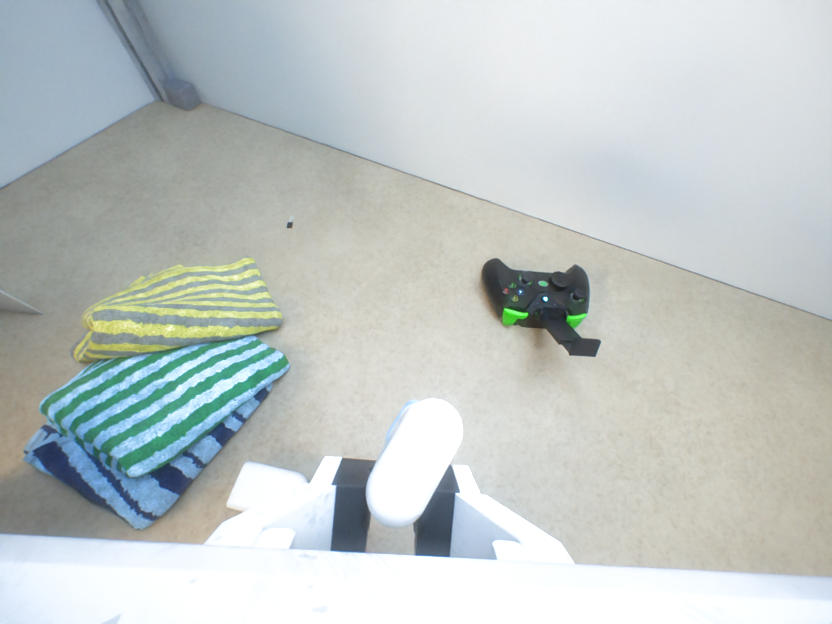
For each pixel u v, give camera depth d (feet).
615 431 1.240
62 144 1.726
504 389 1.286
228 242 1.535
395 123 1.685
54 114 1.655
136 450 0.857
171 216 1.584
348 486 0.245
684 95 1.164
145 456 0.861
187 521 0.984
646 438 1.237
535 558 0.181
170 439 0.902
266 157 1.870
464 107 1.489
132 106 1.956
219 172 1.772
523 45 1.227
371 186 1.824
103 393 0.956
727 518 1.121
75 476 0.922
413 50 1.383
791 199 1.287
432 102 1.526
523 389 1.293
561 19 1.129
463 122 1.545
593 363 1.380
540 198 1.707
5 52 1.436
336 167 1.880
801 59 0.994
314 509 0.224
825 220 1.299
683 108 1.193
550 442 1.198
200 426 0.959
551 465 1.158
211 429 0.999
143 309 1.014
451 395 1.255
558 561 0.180
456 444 0.216
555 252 1.691
